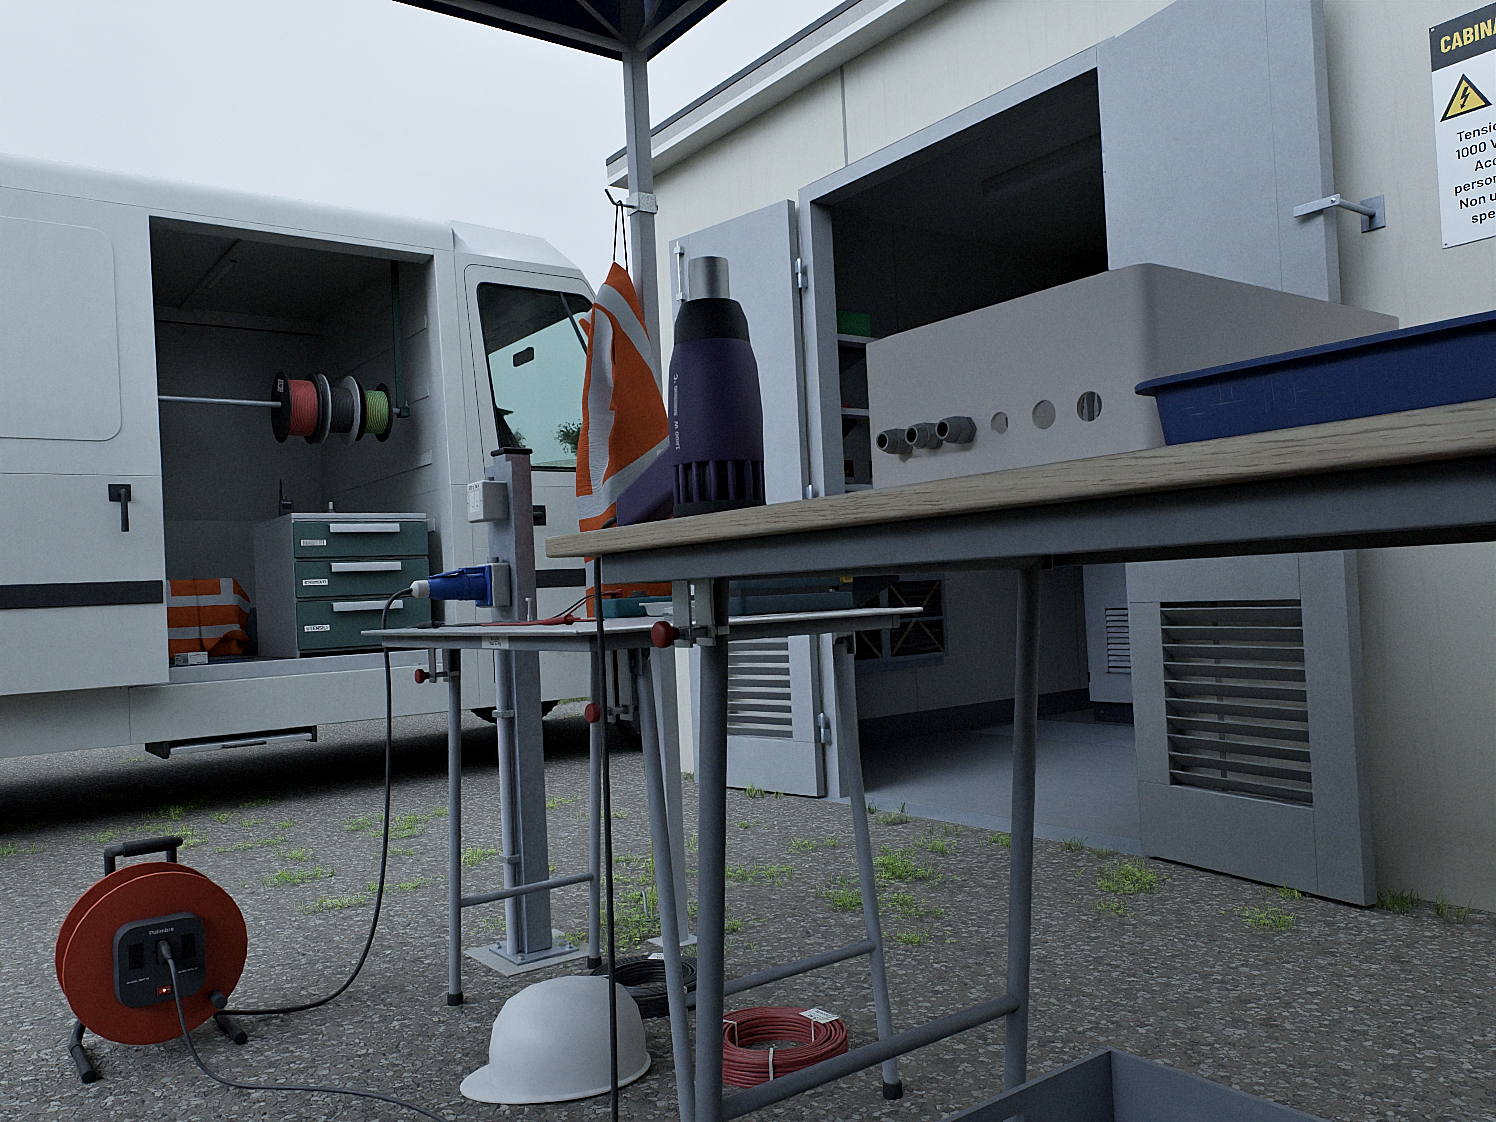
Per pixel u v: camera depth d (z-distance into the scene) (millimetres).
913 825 3523
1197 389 617
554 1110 1670
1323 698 2503
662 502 1090
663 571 1035
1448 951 2160
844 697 1715
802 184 4099
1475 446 479
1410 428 498
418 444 5226
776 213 4112
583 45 2468
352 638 4737
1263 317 825
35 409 3908
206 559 6041
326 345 6261
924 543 775
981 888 2763
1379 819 2564
